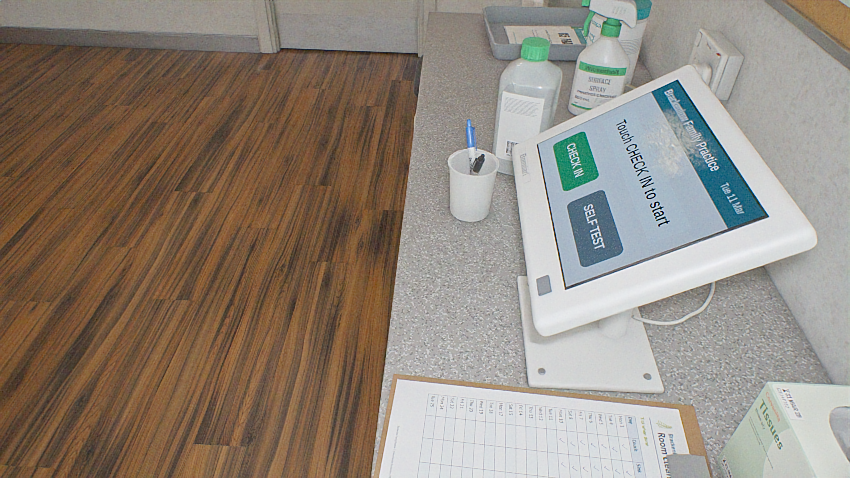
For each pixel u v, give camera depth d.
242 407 1.637
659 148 0.544
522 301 0.716
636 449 0.571
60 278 2.014
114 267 2.062
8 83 3.149
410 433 0.579
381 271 2.078
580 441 0.577
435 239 0.816
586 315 0.465
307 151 2.687
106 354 1.768
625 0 0.977
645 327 0.699
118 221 2.261
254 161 2.611
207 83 3.205
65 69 3.300
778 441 0.469
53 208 2.315
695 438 0.583
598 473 0.551
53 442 1.542
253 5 3.373
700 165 0.502
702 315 0.716
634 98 0.628
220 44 3.521
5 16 3.477
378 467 0.551
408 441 0.572
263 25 3.429
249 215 2.309
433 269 0.769
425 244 0.808
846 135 0.643
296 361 1.764
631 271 0.462
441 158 0.980
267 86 3.193
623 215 0.509
